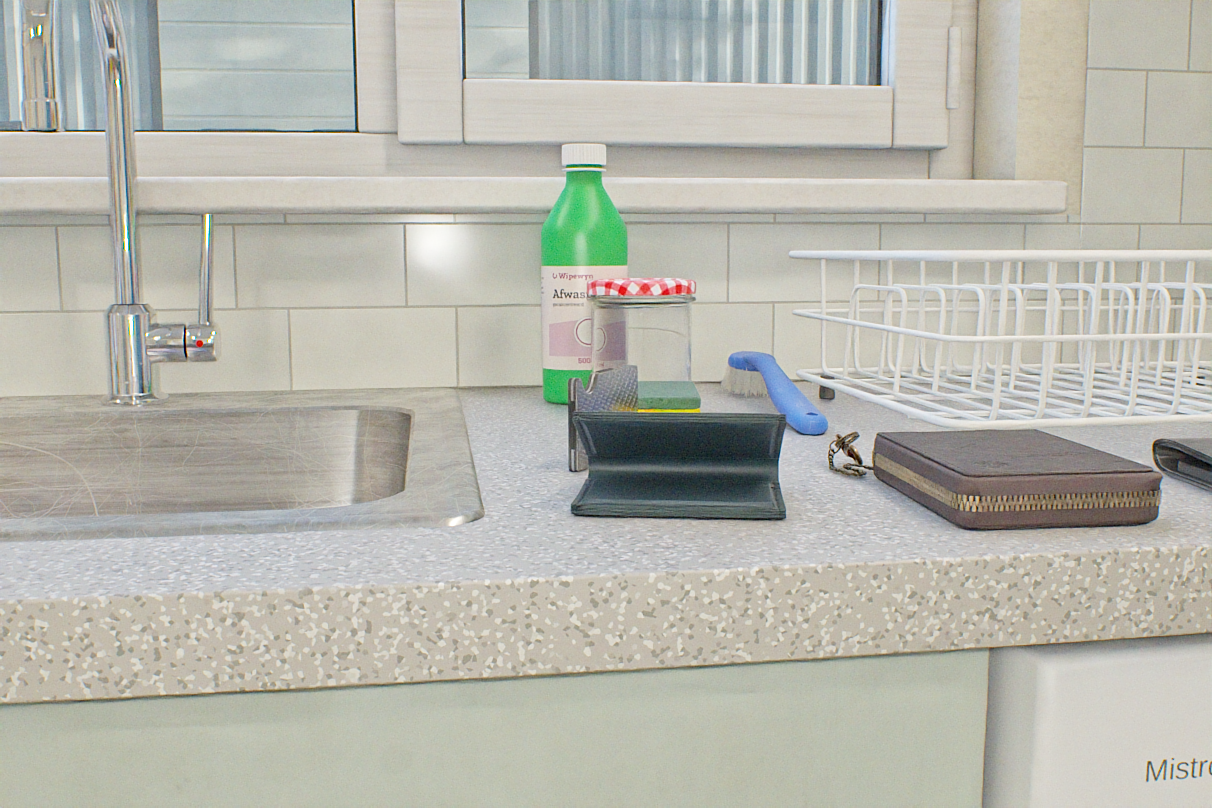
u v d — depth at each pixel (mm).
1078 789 495
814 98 1125
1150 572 479
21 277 976
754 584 454
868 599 462
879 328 765
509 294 1039
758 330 1078
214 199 948
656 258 1054
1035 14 1082
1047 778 492
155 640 422
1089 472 511
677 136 1110
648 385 793
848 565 459
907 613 465
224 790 474
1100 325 1128
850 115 1133
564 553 476
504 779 491
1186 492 586
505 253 1034
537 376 1053
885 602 463
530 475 641
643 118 1103
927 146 1149
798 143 1129
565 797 497
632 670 493
